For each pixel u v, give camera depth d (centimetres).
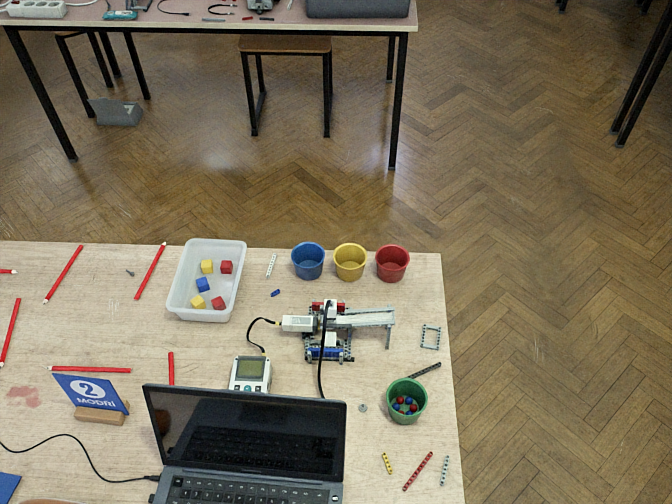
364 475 99.7
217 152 267.3
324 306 108.6
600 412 182.2
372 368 113.3
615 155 263.8
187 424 91.5
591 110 286.4
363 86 301.6
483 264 222.2
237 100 294.3
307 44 242.6
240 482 97.9
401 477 99.4
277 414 87.8
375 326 119.7
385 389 110.3
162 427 92.6
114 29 210.9
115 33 339.4
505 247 227.8
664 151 265.4
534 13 351.4
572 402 184.5
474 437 177.2
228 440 92.9
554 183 251.8
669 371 191.5
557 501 164.7
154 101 294.2
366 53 322.8
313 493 96.5
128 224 237.6
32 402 108.9
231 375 106.8
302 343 117.1
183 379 112.0
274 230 234.7
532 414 182.0
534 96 294.6
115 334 118.9
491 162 261.3
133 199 247.2
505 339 200.1
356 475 99.7
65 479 99.6
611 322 204.3
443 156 264.3
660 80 303.2
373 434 104.5
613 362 193.9
